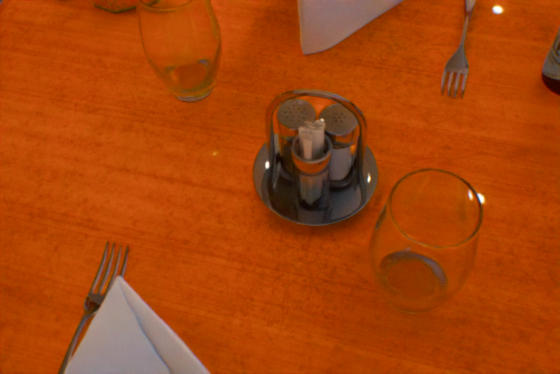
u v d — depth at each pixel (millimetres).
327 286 535
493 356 494
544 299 518
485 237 552
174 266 554
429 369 492
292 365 499
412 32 697
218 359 506
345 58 681
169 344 340
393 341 506
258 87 665
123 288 325
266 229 569
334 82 663
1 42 726
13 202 601
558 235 549
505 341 500
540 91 640
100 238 574
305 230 566
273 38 704
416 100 643
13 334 527
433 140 614
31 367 511
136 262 558
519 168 590
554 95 636
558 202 567
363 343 506
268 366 500
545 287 523
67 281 552
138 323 338
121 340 339
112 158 624
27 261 565
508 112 627
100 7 746
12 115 663
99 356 343
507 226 557
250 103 653
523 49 674
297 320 520
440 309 518
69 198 600
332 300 528
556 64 611
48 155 631
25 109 667
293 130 523
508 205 569
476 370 489
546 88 642
